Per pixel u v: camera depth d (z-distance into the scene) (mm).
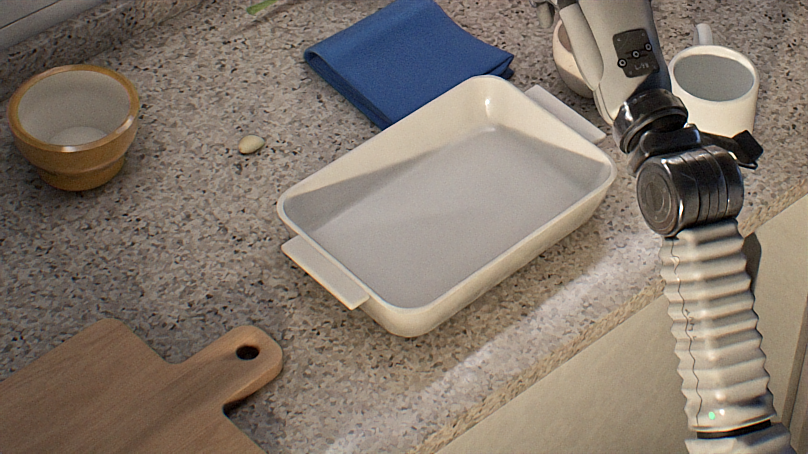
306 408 1789
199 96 2082
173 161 2008
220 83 2099
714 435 1622
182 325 1851
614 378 2075
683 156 1643
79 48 2094
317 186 1932
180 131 2041
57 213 1945
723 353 1620
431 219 1963
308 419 1780
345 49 2111
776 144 2086
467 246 1939
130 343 1809
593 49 1698
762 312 2461
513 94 2039
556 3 1714
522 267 1933
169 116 2056
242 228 1947
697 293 1621
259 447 1733
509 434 1972
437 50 2130
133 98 1962
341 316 1872
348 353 1839
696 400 1641
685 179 1623
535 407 1982
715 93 2101
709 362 1620
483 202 1985
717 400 1618
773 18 2238
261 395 1796
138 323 1849
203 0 2191
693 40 2115
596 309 1899
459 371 1832
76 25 2077
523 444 2006
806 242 2336
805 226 2324
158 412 1754
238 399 1783
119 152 1941
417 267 1915
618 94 1688
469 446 1926
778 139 2092
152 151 2017
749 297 1640
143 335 1839
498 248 1940
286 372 1818
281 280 1900
